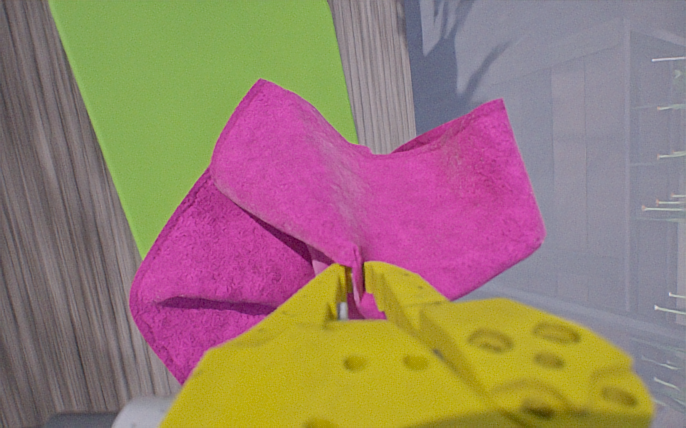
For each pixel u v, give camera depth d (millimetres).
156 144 149
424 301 84
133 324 150
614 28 252
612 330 1322
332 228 118
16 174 126
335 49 195
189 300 158
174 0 150
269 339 68
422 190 156
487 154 124
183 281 145
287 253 176
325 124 179
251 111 158
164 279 145
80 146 136
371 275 116
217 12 160
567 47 281
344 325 55
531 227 115
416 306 82
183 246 152
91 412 57
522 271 1525
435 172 157
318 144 156
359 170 174
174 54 151
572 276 310
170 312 154
